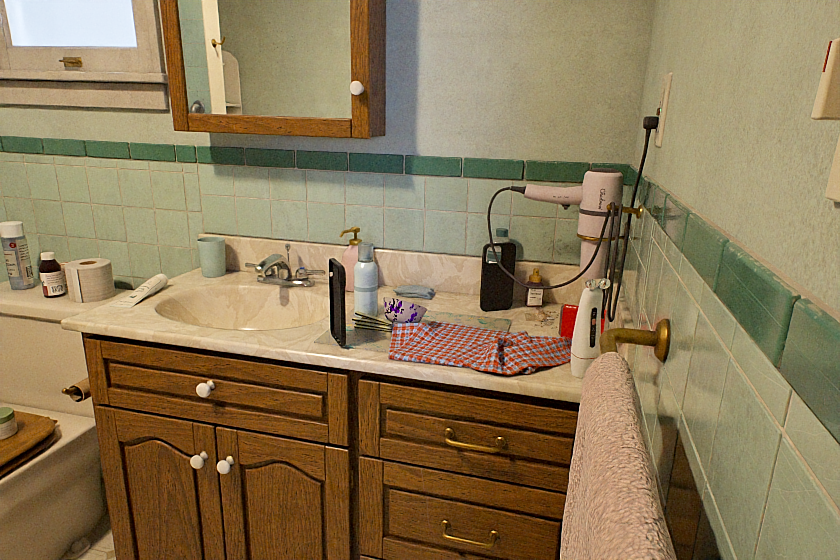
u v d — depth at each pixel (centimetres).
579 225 117.3
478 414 100.1
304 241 153.8
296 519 118.3
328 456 111.4
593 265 117.5
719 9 60.2
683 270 60.5
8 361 165.0
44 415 164.6
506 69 128.2
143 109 155.7
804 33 36.4
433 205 140.6
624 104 123.8
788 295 31.7
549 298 137.8
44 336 158.4
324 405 109.7
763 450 34.0
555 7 122.2
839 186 28.2
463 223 139.8
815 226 31.8
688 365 54.3
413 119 136.8
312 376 107.2
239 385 112.7
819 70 33.5
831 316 27.6
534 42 125.1
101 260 162.1
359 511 115.8
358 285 121.2
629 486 36.6
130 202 164.3
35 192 172.3
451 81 132.0
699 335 51.4
